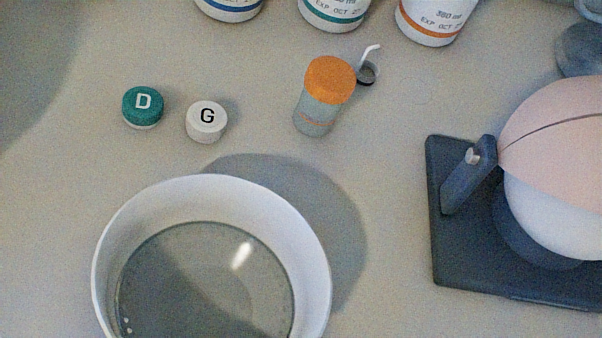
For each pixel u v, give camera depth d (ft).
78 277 1.443
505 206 1.714
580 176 1.389
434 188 1.760
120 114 1.705
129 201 1.331
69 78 1.729
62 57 1.762
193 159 1.682
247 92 1.846
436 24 2.039
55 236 1.482
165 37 1.887
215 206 1.483
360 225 1.691
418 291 1.625
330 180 1.747
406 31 2.112
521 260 1.693
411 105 1.969
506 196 1.646
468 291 1.659
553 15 2.385
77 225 1.509
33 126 1.625
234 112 1.797
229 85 1.845
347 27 2.040
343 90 1.660
